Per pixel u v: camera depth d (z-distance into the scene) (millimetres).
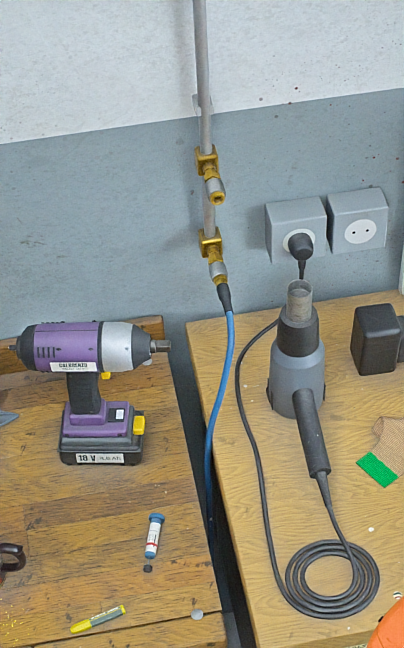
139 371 1912
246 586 1590
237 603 2102
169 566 1670
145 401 1871
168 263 1828
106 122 1609
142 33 1515
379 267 1924
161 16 1502
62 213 1714
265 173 1730
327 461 1665
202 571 1663
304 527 1648
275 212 1755
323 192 1779
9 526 1723
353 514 1660
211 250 1753
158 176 1696
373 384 1815
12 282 1797
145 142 1647
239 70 1586
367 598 1564
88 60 1530
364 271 1924
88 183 1682
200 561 1674
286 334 1640
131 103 1593
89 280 1824
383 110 1683
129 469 1784
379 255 1903
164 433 1827
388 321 1766
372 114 1685
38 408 1868
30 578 1664
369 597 1564
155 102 1600
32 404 1874
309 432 1679
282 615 1558
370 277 1937
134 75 1561
